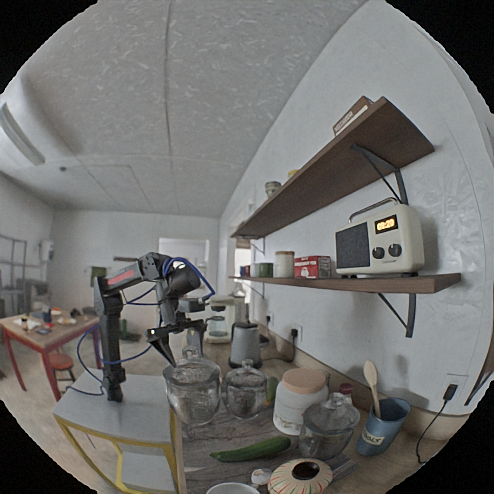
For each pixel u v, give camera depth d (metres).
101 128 1.226
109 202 3.033
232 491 0.139
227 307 2.818
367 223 0.392
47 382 0.898
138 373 1.889
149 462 0.447
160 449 0.763
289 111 1.090
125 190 2.596
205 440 0.332
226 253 2.968
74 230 3.208
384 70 0.337
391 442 0.168
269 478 0.159
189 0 0.301
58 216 3.101
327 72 0.650
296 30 0.526
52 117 0.824
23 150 0.831
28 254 2.212
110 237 3.446
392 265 0.314
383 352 0.416
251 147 1.713
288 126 1.112
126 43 0.504
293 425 0.354
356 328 0.546
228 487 0.146
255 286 1.590
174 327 0.388
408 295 0.377
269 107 1.192
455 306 0.228
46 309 1.112
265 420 0.432
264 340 1.071
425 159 0.313
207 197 2.985
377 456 0.157
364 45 0.354
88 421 0.265
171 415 0.643
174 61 0.754
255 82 0.966
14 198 1.599
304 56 0.709
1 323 0.522
